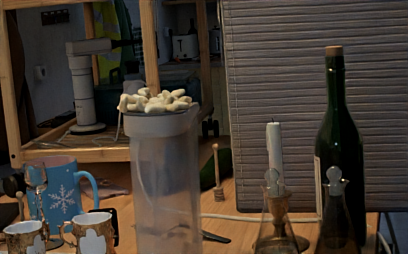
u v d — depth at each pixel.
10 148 1.539
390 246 2.739
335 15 1.222
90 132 1.778
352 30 1.220
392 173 1.253
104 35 4.356
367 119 1.244
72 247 1.122
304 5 1.230
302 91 1.262
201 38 1.970
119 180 1.638
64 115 3.654
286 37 1.249
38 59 3.729
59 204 1.284
